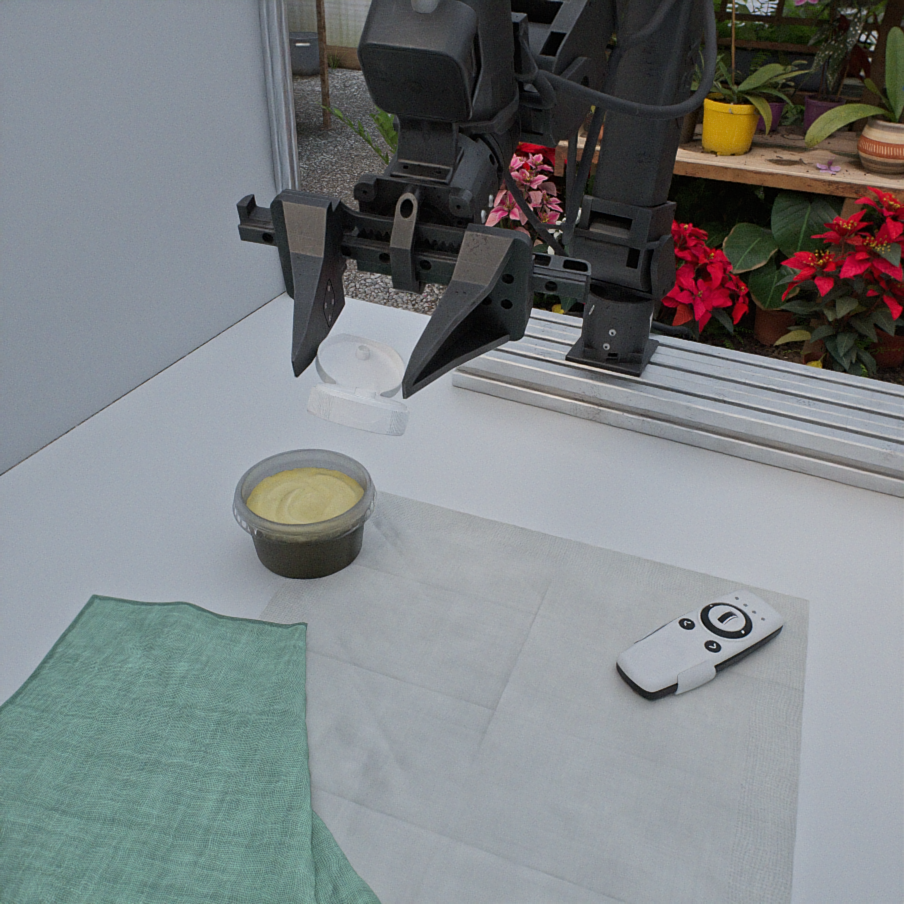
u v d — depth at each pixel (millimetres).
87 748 484
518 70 460
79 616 572
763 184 2547
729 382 769
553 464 729
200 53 786
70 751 481
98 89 693
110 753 482
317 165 4517
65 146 678
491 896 424
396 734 501
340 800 465
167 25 741
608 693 529
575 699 524
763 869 438
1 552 624
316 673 537
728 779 481
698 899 424
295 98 5737
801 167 2544
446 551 634
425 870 434
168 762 477
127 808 453
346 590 598
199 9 771
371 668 541
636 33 534
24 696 514
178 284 837
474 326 419
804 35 3272
